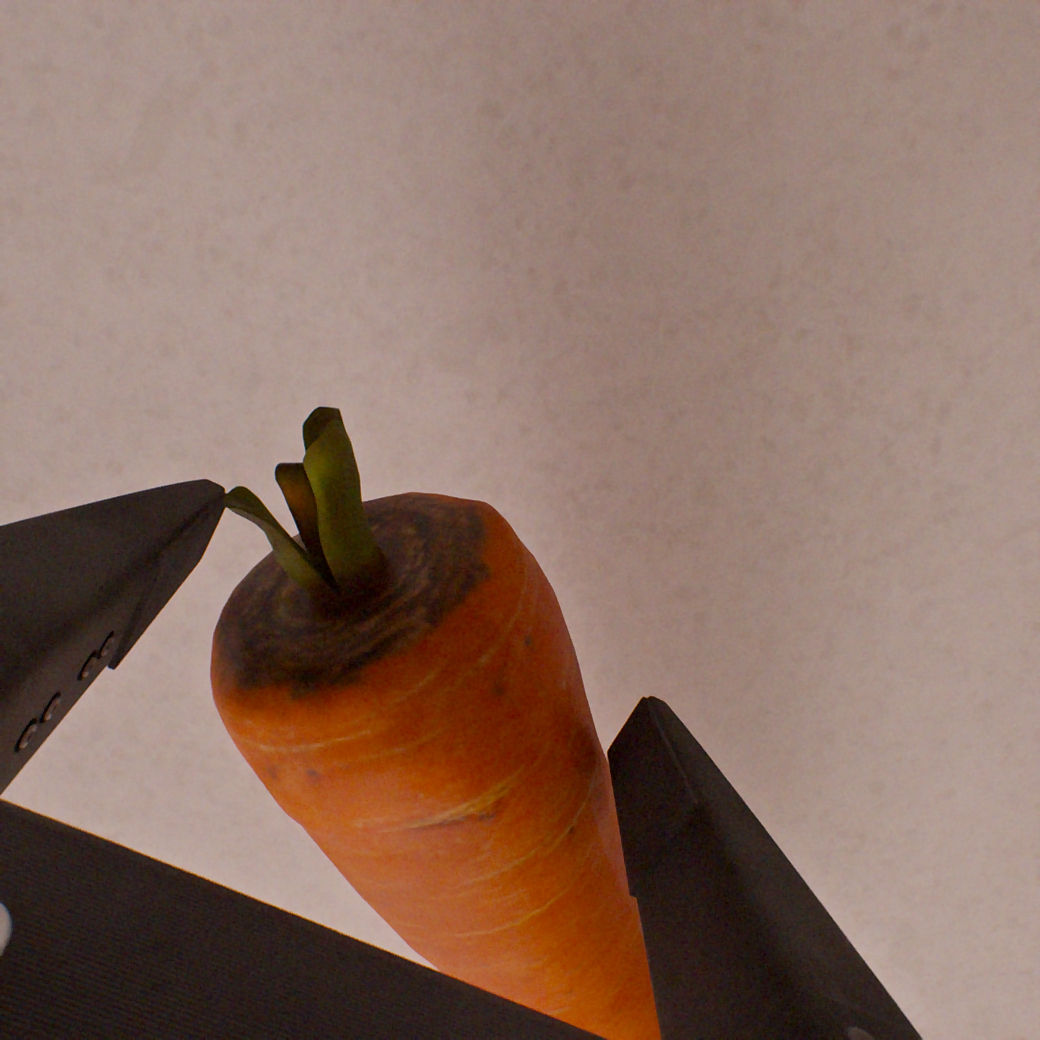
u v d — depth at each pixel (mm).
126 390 214
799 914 109
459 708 129
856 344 214
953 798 272
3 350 209
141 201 196
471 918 151
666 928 120
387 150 193
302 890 280
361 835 139
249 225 199
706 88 190
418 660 126
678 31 186
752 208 200
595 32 185
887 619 245
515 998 171
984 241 205
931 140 196
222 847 272
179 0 181
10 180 194
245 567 234
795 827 275
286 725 128
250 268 203
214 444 220
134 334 208
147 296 205
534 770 139
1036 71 191
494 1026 65
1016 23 187
